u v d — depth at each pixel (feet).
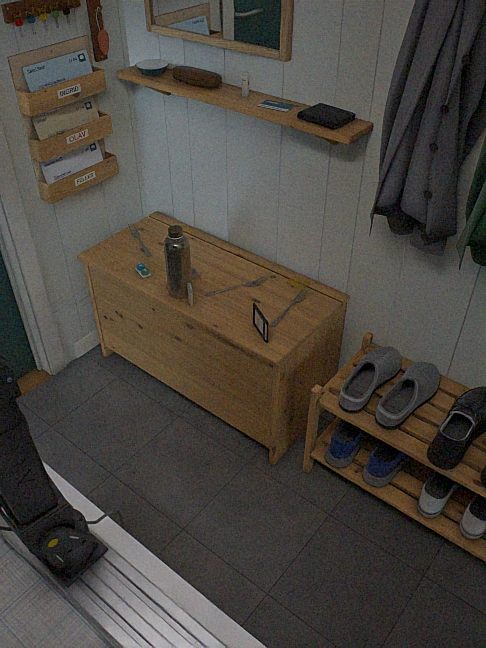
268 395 5.482
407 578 5.111
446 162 3.939
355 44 4.443
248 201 6.025
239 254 6.301
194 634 2.331
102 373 7.068
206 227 6.653
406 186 4.140
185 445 6.242
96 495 5.771
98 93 5.938
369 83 4.535
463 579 5.097
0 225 5.809
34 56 5.192
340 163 5.084
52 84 5.385
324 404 5.235
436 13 3.477
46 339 6.702
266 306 5.619
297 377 5.576
